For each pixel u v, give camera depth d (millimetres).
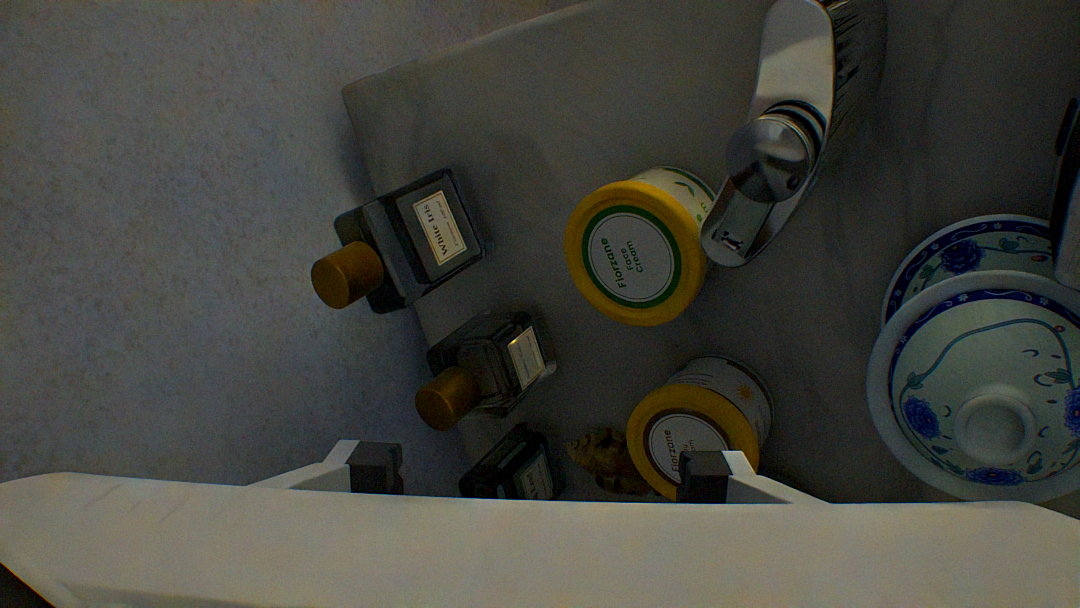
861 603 101
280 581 106
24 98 344
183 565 108
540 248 455
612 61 383
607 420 482
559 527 123
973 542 116
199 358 419
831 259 366
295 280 476
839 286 369
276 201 467
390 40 553
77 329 363
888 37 311
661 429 398
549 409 504
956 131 312
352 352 510
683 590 106
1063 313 257
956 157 316
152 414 394
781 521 125
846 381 387
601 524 124
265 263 458
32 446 341
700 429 385
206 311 424
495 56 417
